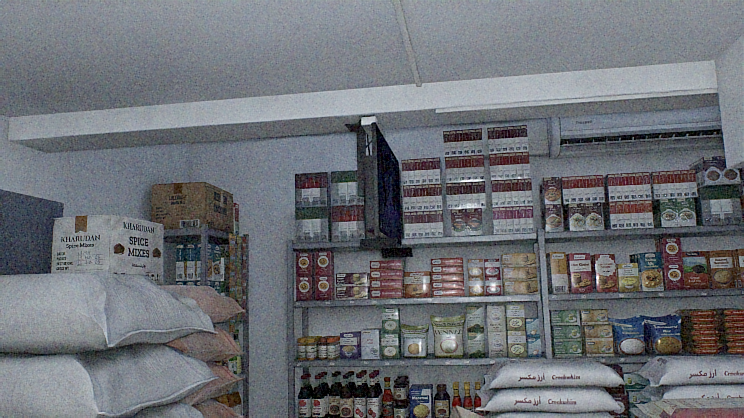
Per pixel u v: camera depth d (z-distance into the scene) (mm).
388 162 2366
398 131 3680
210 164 3843
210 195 3300
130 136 2320
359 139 2259
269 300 3668
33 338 1429
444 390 3169
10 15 1514
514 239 3176
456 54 1851
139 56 1795
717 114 3191
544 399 1947
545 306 3108
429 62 1909
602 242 3411
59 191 2613
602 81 2004
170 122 2229
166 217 3236
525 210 3202
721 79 1906
